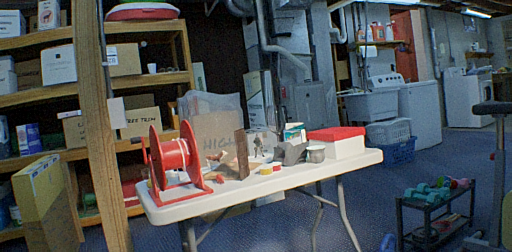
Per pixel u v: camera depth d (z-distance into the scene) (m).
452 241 1.790
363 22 4.870
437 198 1.680
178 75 2.898
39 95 2.377
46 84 2.372
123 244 1.109
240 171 1.060
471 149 3.868
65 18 2.748
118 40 3.193
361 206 2.633
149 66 2.925
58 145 2.747
